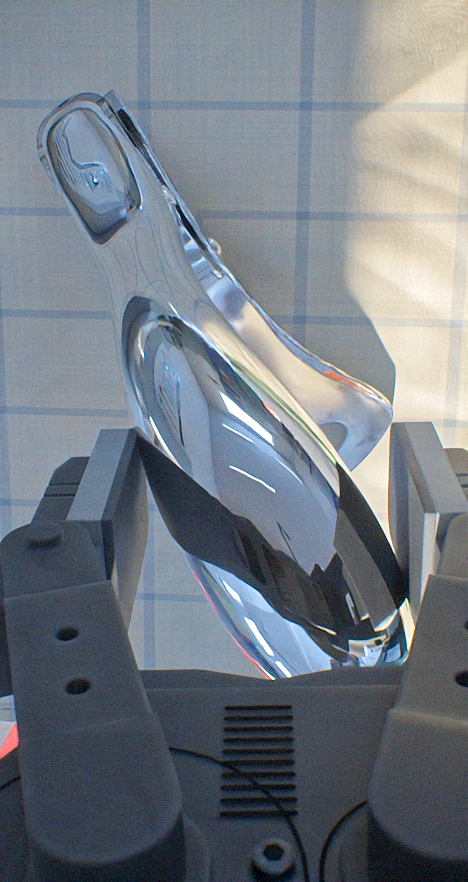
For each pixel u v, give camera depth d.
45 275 0.228
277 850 0.078
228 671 0.249
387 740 0.079
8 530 0.244
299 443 0.153
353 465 0.231
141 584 0.245
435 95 0.212
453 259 0.220
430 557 0.137
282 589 0.147
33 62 0.217
